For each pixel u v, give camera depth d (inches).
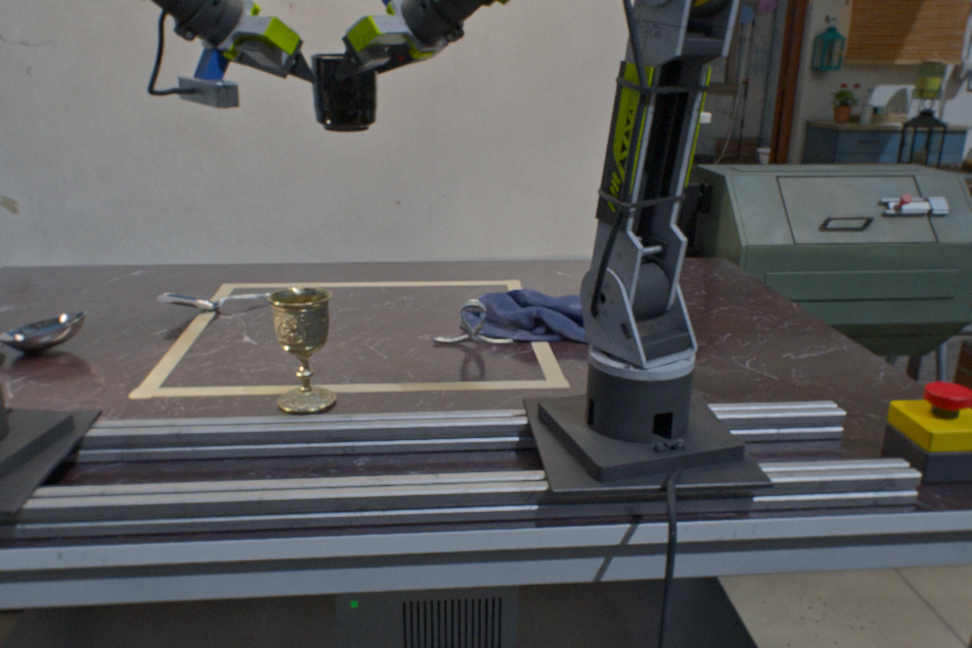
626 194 25.19
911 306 72.69
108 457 29.84
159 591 26.01
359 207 64.14
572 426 28.58
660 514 26.84
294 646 55.45
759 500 26.95
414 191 64.15
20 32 57.88
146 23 58.46
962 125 207.95
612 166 26.01
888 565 28.17
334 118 36.02
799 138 222.21
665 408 27.01
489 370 39.09
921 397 36.41
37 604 25.78
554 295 51.59
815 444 31.85
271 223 63.90
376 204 64.20
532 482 26.42
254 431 30.01
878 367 39.94
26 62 58.54
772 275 70.31
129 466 29.64
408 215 64.72
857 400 36.02
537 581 27.13
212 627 57.21
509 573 26.94
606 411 27.55
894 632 70.92
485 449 31.12
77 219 62.40
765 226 70.43
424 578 26.71
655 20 23.66
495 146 63.62
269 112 61.21
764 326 45.95
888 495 27.33
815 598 75.32
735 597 75.36
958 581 77.97
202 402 35.18
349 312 47.77
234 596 26.31
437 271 57.13
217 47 31.76
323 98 35.80
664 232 27.56
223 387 36.77
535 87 62.46
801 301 71.52
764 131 341.28
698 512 26.98
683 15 22.80
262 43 30.83
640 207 27.88
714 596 61.03
